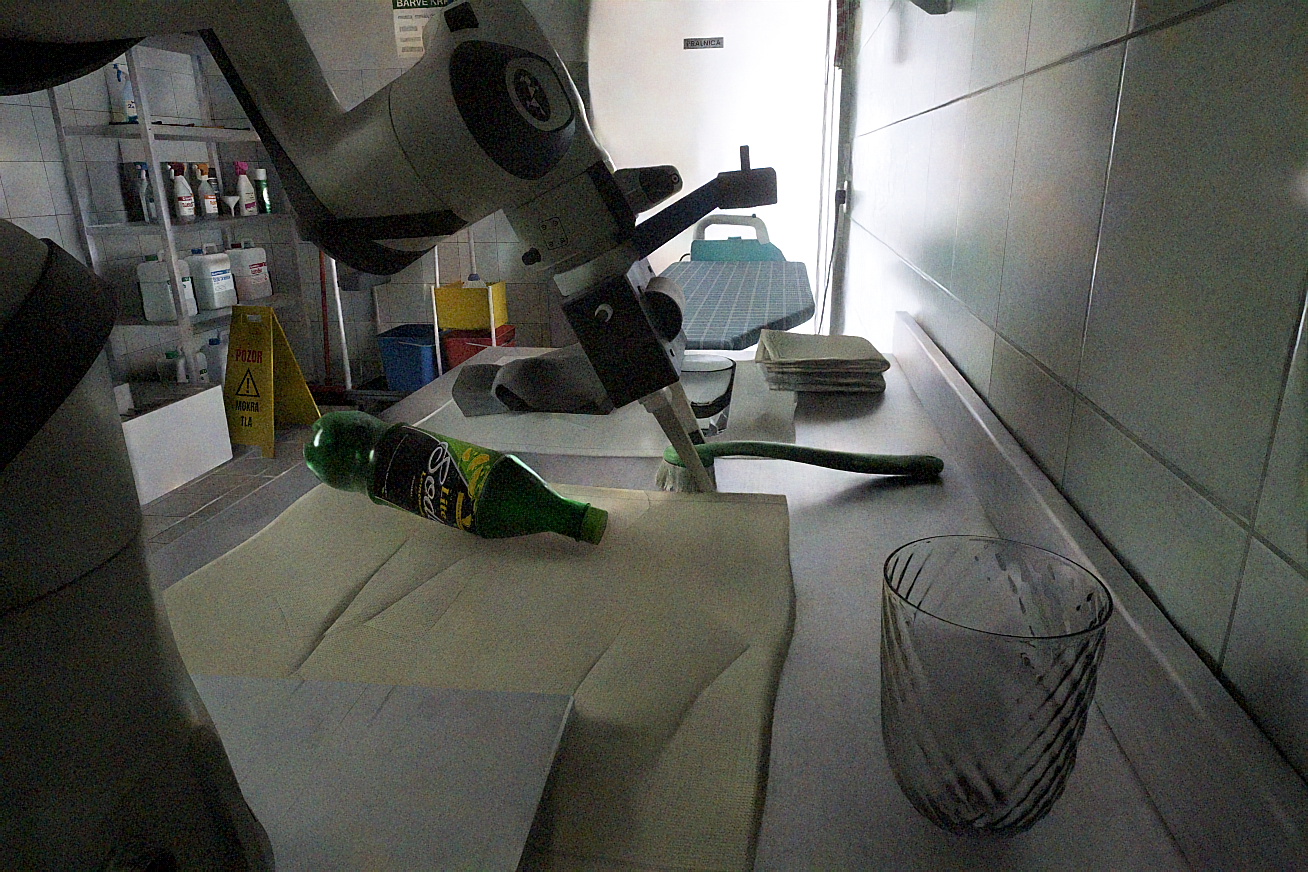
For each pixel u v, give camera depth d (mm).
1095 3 487
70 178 3228
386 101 478
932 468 695
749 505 645
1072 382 507
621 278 563
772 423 849
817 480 696
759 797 347
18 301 198
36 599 207
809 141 3268
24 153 3057
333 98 530
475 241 4004
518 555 570
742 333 1320
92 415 222
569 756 374
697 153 3345
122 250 3526
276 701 392
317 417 3680
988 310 716
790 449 676
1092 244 481
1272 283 304
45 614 208
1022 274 618
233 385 3472
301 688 402
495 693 395
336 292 3729
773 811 341
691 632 472
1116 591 390
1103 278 463
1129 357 426
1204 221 355
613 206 572
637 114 3333
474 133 459
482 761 350
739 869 312
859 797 347
